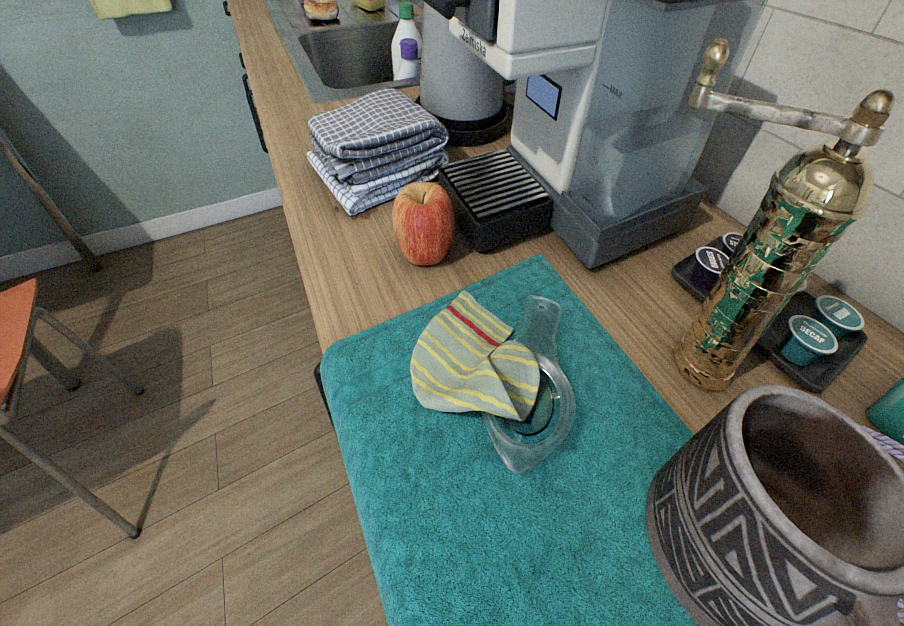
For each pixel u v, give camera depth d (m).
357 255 0.455
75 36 1.372
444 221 0.415
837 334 0.388
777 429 0.248
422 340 0.372
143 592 0.994
